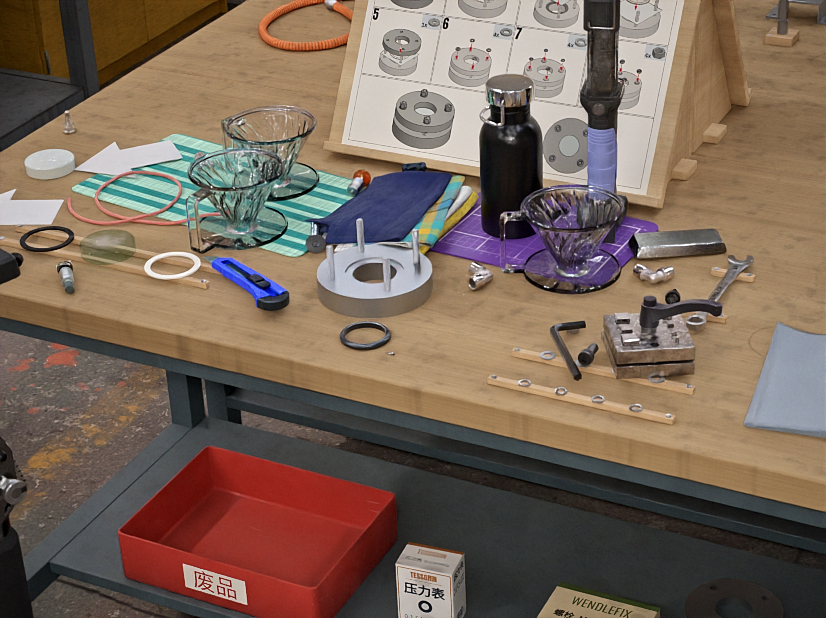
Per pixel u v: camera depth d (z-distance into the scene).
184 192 2.261
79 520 2.648
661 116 2.156
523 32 2.234
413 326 1.944
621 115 2.177
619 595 2.444
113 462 3.174
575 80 2.203
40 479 3.137
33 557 2.573
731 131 2.361
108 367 3.463
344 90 2.334
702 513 2.601
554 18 2.218
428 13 2.288
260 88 2.559
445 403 1.825
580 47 2.202
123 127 2.456
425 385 1.837
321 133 2.411
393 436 2.811
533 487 3.055
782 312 1.938
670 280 2.011
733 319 1.929
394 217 2.118
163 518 2.587
